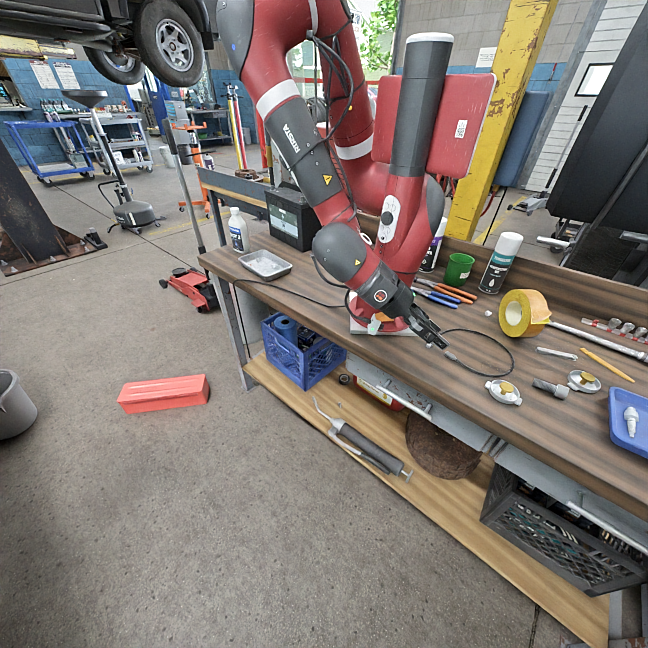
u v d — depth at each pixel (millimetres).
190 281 2452
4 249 2845
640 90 906
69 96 2701
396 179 630
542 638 981
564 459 563
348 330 847
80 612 1012
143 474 1364
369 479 1360
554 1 793
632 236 1159
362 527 1212
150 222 3580
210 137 8527
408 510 1263
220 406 1656
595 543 778
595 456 566
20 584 1067
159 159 7014
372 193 760
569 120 4590
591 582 909
